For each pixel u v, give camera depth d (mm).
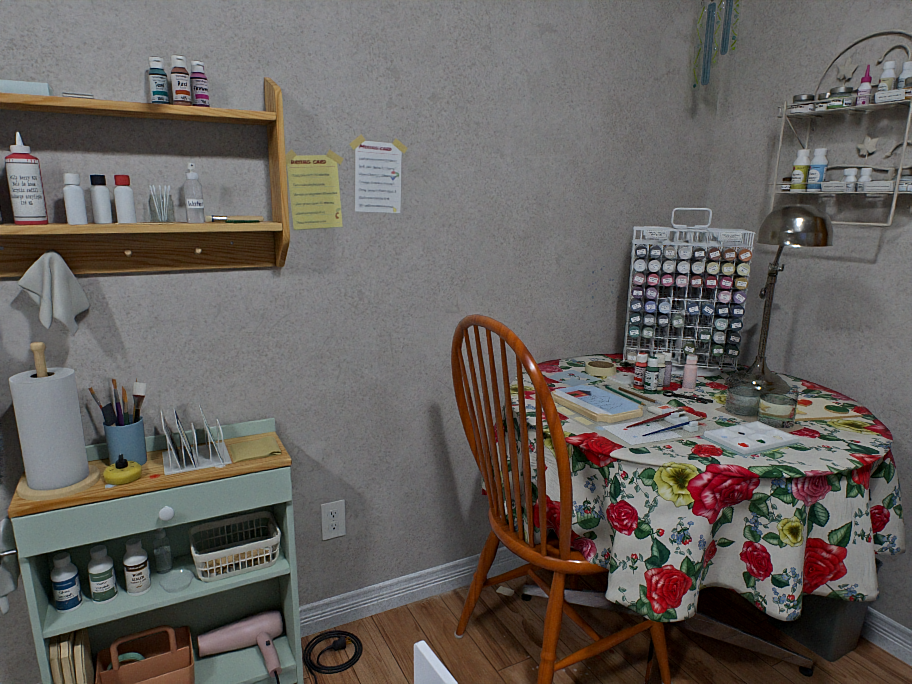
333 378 1658
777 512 1207
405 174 1622
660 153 2013
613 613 1897
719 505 1223
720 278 1762
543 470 1303
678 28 1932
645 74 1913
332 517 1745
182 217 1398
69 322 1252
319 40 1449
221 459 1401
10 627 1424
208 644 1569
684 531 1213
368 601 1861
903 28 1567
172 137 1353
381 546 1852
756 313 2030
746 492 1206
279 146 1351
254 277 1502
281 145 1353
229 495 1378
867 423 1461
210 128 1384
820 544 1263
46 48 1217
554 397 1591
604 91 1856
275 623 1639
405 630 1812
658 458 1248
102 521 1265
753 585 1269
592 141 1877
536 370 1215
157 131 1337
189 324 1457
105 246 1329
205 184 1405
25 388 1180
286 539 1514
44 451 1215
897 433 1679
